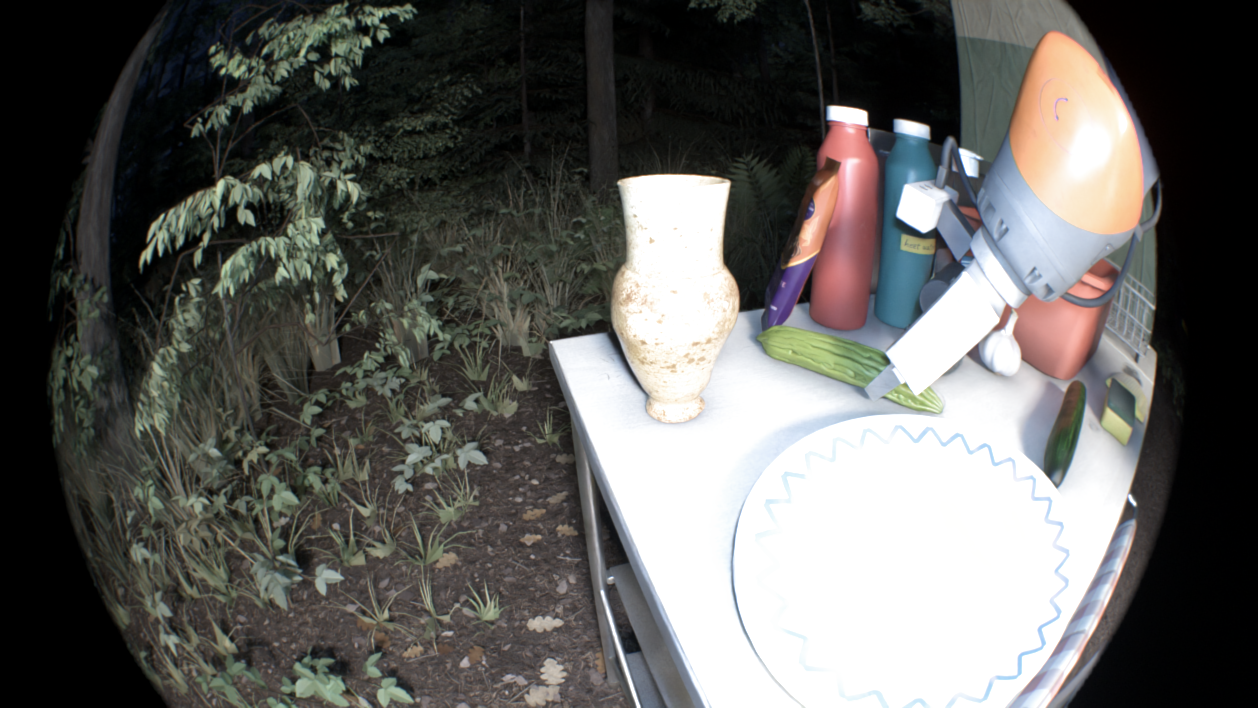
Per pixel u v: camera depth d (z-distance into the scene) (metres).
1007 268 0.215
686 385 0.335
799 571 0.210
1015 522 0.198
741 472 0.305
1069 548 0.142
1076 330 0.302
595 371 0.438
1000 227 0.204
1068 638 0.111
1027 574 0.157
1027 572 0.158
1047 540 0.165
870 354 0.363
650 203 0.279
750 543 0.219
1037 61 0.116
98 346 0.811
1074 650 0.087
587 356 0.465
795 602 0.190
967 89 0.995
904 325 0.486
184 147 5.533
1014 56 0.697
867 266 0.460
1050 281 0.181
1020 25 0.573
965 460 0.258
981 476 0.242
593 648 0.935
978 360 0.412
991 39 0.761
